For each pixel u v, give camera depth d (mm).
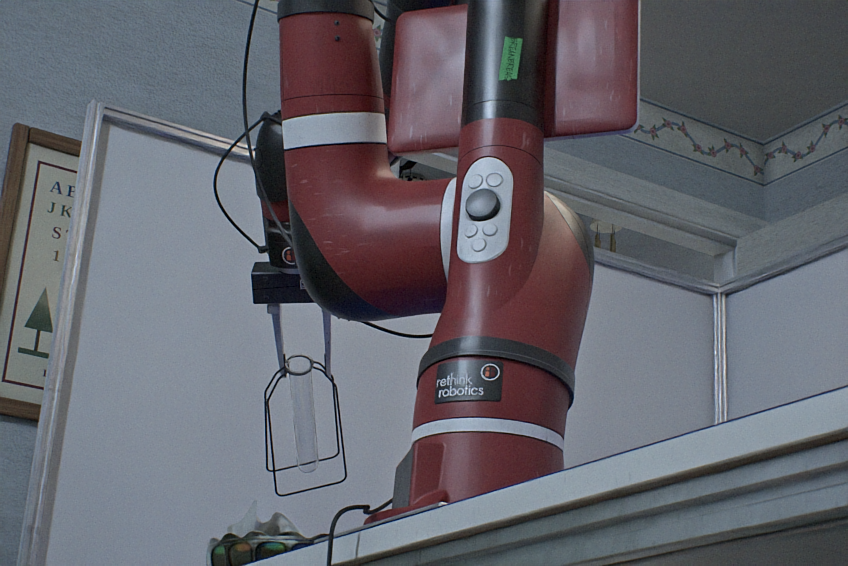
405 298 1496
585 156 3649
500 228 1370
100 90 3003
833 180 3738
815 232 3591
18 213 2830
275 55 3250
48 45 2970
